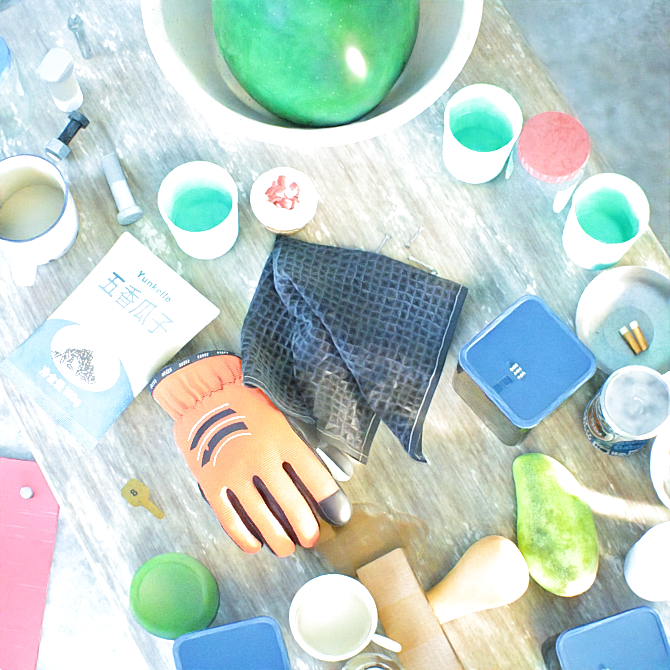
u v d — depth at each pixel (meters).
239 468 1.365
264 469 1.364
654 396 1.325
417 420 1.415
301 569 1.400
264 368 1.423
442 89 1.399
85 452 1.429
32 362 1.427
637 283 1.451
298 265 1.440
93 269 1.474
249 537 1.377
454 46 1.417
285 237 1.463
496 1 1.543
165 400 1.410
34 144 1.508
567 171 1.335
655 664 1.263
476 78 1.521
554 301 1.462
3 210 1.487
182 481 1.421
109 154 1.487
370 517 1.411
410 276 1.448
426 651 1.358
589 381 1.441
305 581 1.397
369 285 1.442
